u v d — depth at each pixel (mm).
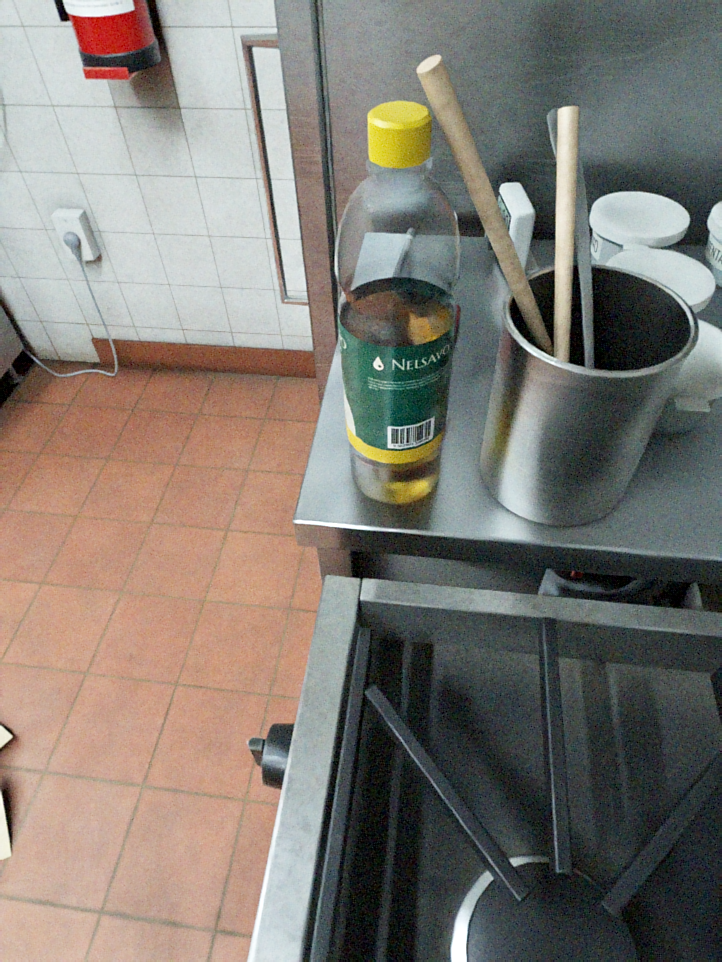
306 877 358
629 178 705
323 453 528
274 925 344
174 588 1467
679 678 487
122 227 1633
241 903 1065
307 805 382
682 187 705
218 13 1244
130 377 1962
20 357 2041
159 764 1214
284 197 1515
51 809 1169
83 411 1867
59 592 1469
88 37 1157
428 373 390
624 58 620
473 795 438
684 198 713
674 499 486
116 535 1570
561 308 423
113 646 1376
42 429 1824
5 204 1627
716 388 472
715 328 518
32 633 1403
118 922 1053
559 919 355
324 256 828
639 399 374
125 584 1478
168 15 1258
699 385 474
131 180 1532
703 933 384
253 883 1083
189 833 1136
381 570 579
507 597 469
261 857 1108
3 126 1472
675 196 713
